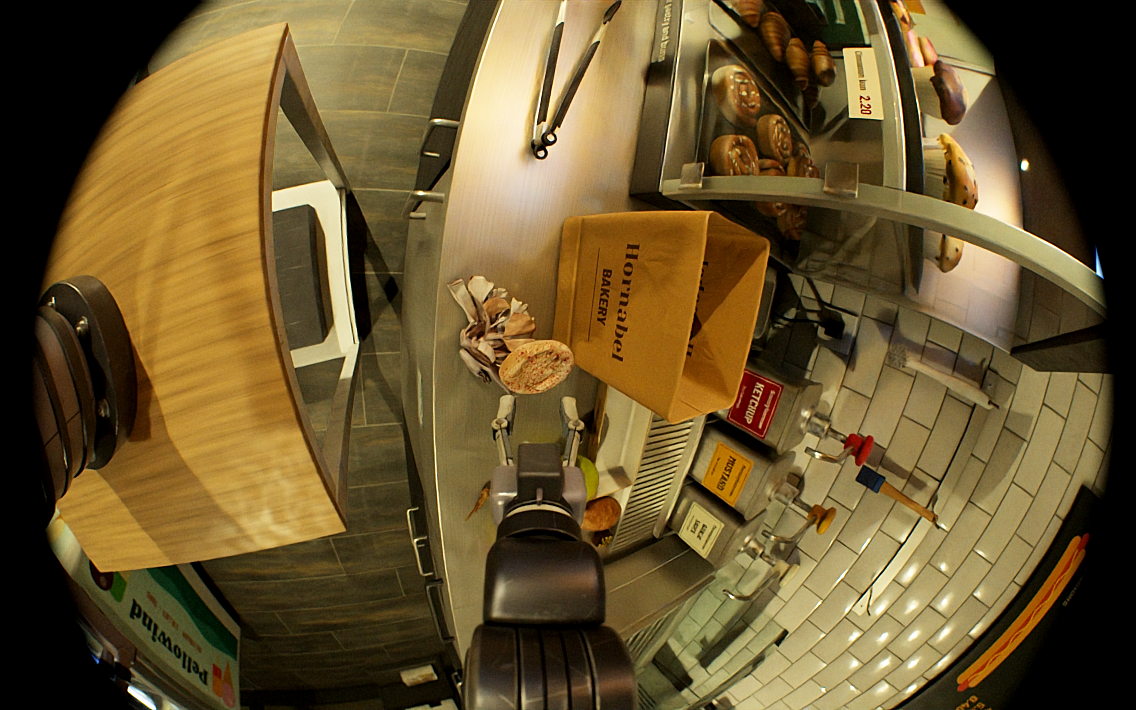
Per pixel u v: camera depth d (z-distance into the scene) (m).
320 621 1.324
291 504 0.274
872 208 0.144
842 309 0.508
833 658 0.460
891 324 0.421
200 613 0.607
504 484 0.174
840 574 0.501
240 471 0.227
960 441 0.300
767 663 0.619
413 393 0.671
